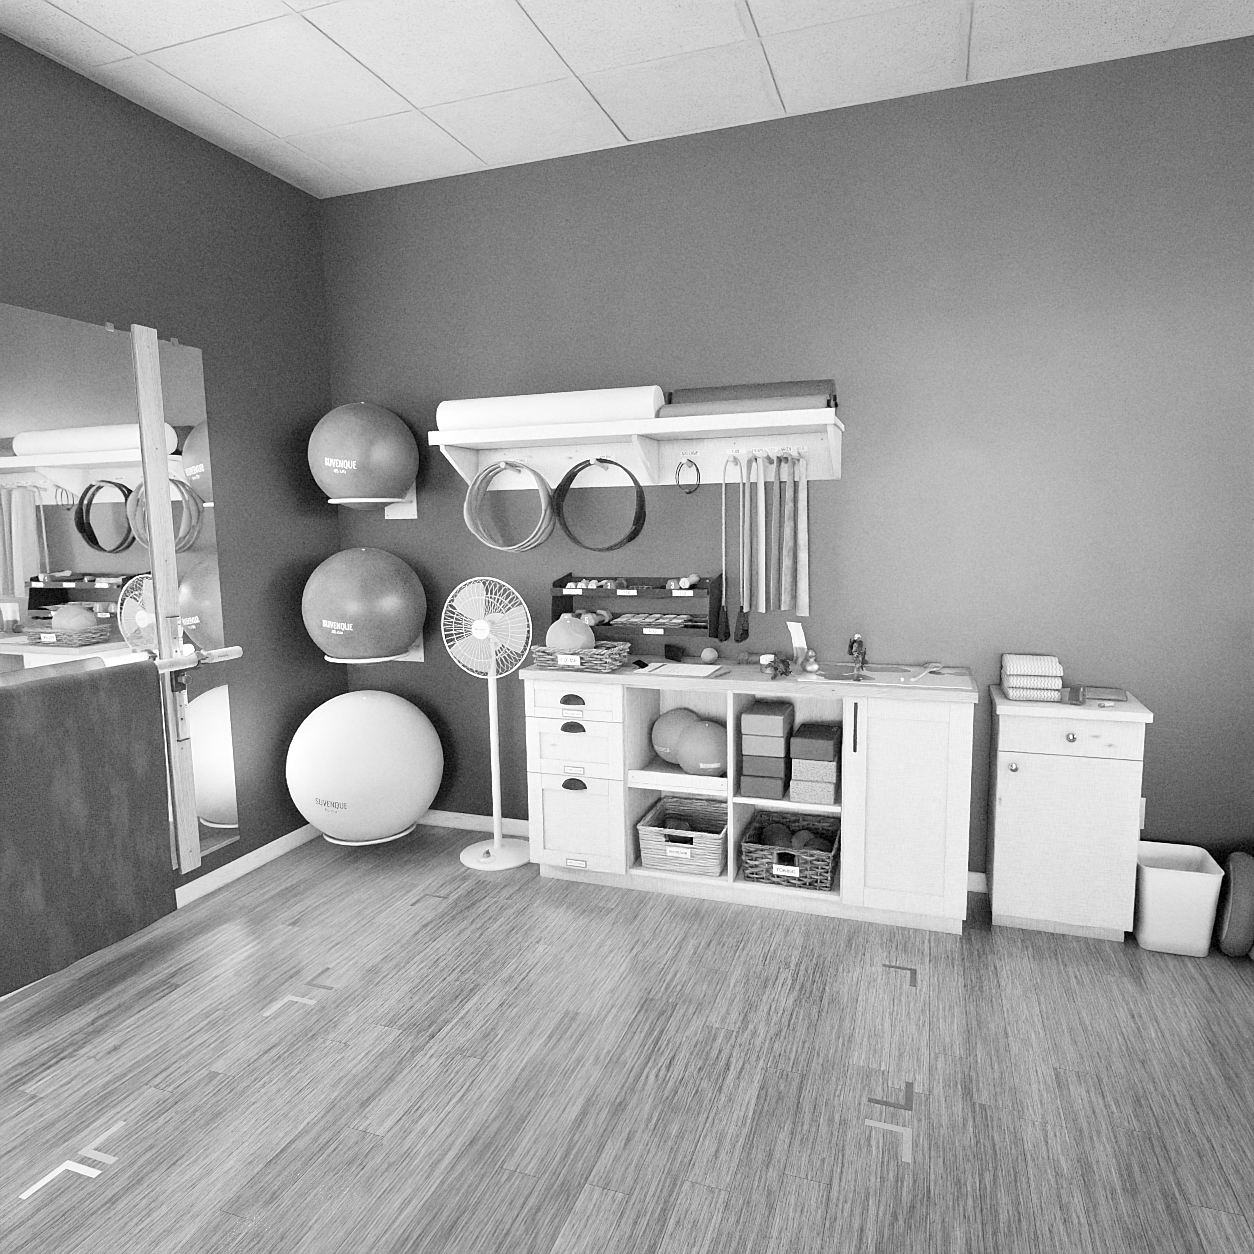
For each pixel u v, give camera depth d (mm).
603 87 2856
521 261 3489
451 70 2733
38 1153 1916
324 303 3822
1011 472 2971
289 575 3659
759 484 3159
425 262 3637
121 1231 1699
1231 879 2639
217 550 3285
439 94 2883
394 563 3509
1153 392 2799
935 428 3037
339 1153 1901
